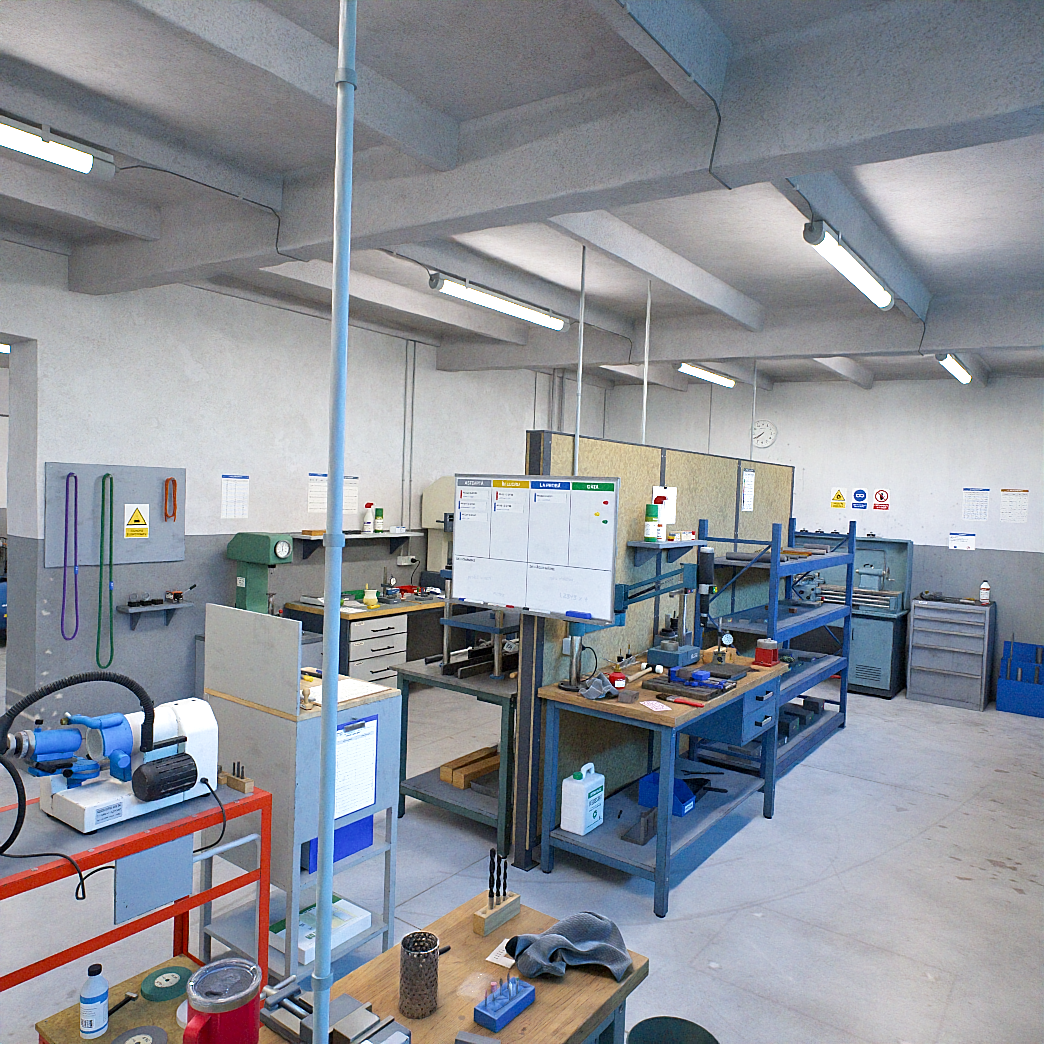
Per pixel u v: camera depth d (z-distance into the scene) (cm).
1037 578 688.5
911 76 189.0
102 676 204.7
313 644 526.7
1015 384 696.5
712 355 543.8
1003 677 687.1
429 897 333.5
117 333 472.9
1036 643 689.5
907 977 289.6
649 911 328.9
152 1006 238.9
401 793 411.0
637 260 382.2
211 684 276.2
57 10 216.0
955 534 725.7
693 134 222.3
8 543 465.3
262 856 234.9
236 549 525.4
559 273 460.8
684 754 491.0
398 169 291.1
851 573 601.0
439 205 280.1
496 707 627.8
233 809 226.0
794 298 485.0
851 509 779.6
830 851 391.6
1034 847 405.0
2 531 802.6
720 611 525.8
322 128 281.4
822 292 466.4
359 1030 118.2
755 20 200.3
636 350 578.5
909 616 749.6
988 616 665.7
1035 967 298.9
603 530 330.2
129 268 408.1
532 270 457.9
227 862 357.5
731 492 529.9
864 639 707.0
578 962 145.5
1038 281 415.6
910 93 189.3
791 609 551.3
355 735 267.8
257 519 558.1
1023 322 435.8
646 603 439.0
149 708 211.8
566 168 247.7
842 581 769.9
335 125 278.2
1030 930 325.0
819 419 796.8
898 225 343.9
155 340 491.9
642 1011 265.0
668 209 342.0
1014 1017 269.1
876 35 193.2
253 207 344.0
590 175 242.7
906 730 606.2
